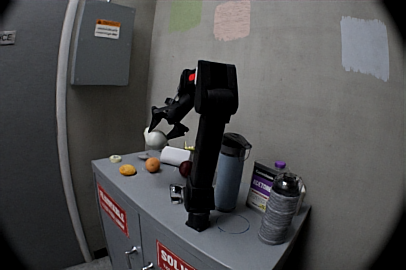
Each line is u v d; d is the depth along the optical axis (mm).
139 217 648
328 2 534
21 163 763
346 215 561
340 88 572
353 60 520
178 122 722
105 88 1098
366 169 515
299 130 699
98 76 963
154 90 1266
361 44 484
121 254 864
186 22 1033
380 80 455
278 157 766
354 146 550
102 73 976
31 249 778
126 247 789
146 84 1309
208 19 932
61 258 953
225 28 873
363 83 506
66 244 993
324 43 587
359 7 449
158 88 1237
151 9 1190
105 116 1134
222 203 622
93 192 1139
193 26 1002
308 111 668
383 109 459
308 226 674
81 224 1083
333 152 609
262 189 619
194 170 511
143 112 1336
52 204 923
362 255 478
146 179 825
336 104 590
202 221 526
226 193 612
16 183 737
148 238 623
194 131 1063
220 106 428
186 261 496
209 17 926
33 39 700
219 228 546
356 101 534
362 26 463
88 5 803
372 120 495
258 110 812
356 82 525
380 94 462
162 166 984
